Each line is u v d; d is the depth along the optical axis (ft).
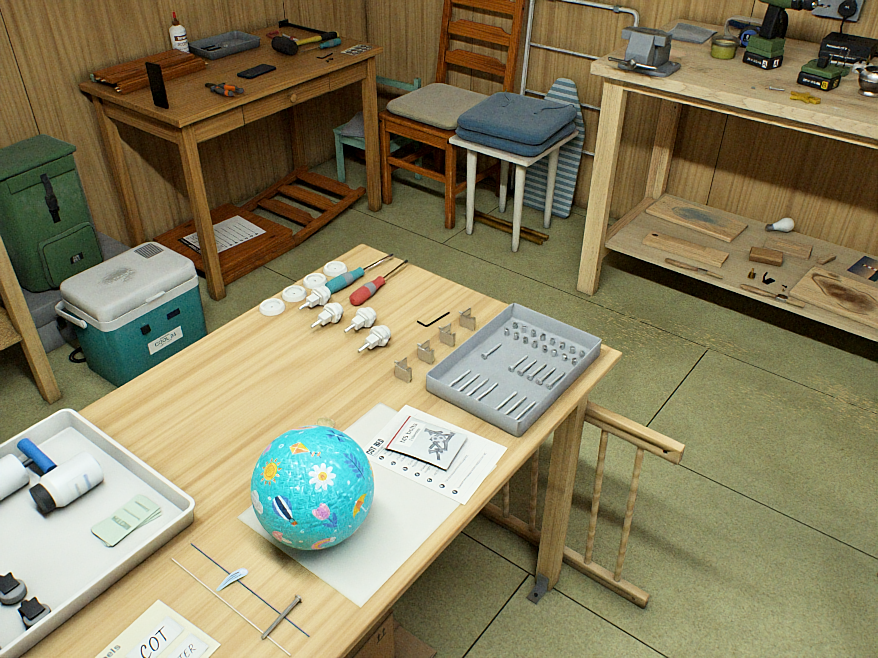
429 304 5.490
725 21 9.302
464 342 4.920
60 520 3.912
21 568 3.680
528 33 10.868
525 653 5.961
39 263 8.654
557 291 10.001
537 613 6.239
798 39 8.908
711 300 9.849
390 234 11.176
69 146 8.514
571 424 5.278
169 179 10.779
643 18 9.893
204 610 3.518
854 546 6.783
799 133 9.392
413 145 13.402
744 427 7.983
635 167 10.972
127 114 9.028
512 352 5.035
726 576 6.529
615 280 10.217
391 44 12.635
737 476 7.438
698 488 7.314
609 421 5.253
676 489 7.303
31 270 8.641
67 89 9.159
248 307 9.683
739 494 7.256
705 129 10.086
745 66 8.117
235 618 3.486
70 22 8.899
